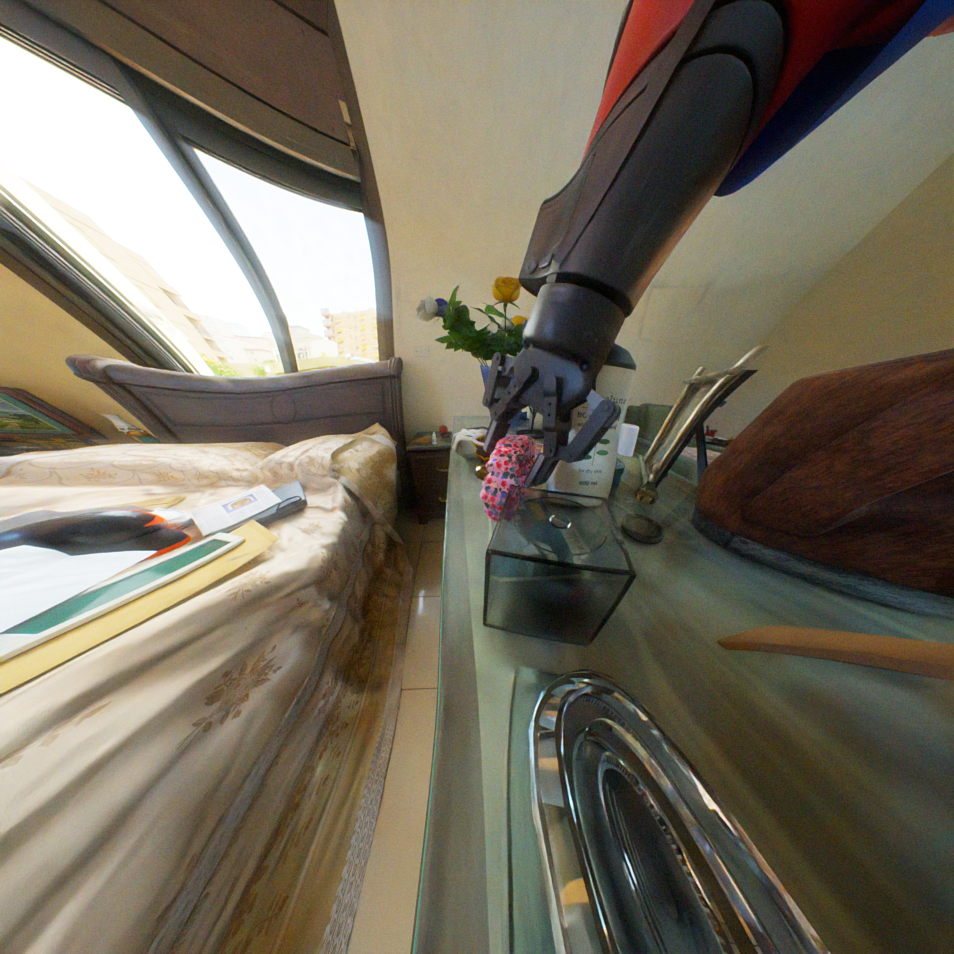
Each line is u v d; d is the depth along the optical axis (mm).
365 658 655
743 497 170
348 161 941
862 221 1280
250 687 344
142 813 283
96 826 266
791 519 145
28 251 1083
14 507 722
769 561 171
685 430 254
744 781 89
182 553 476
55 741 264
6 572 414
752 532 171
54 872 255
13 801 250
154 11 873
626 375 206
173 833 297
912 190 1267
